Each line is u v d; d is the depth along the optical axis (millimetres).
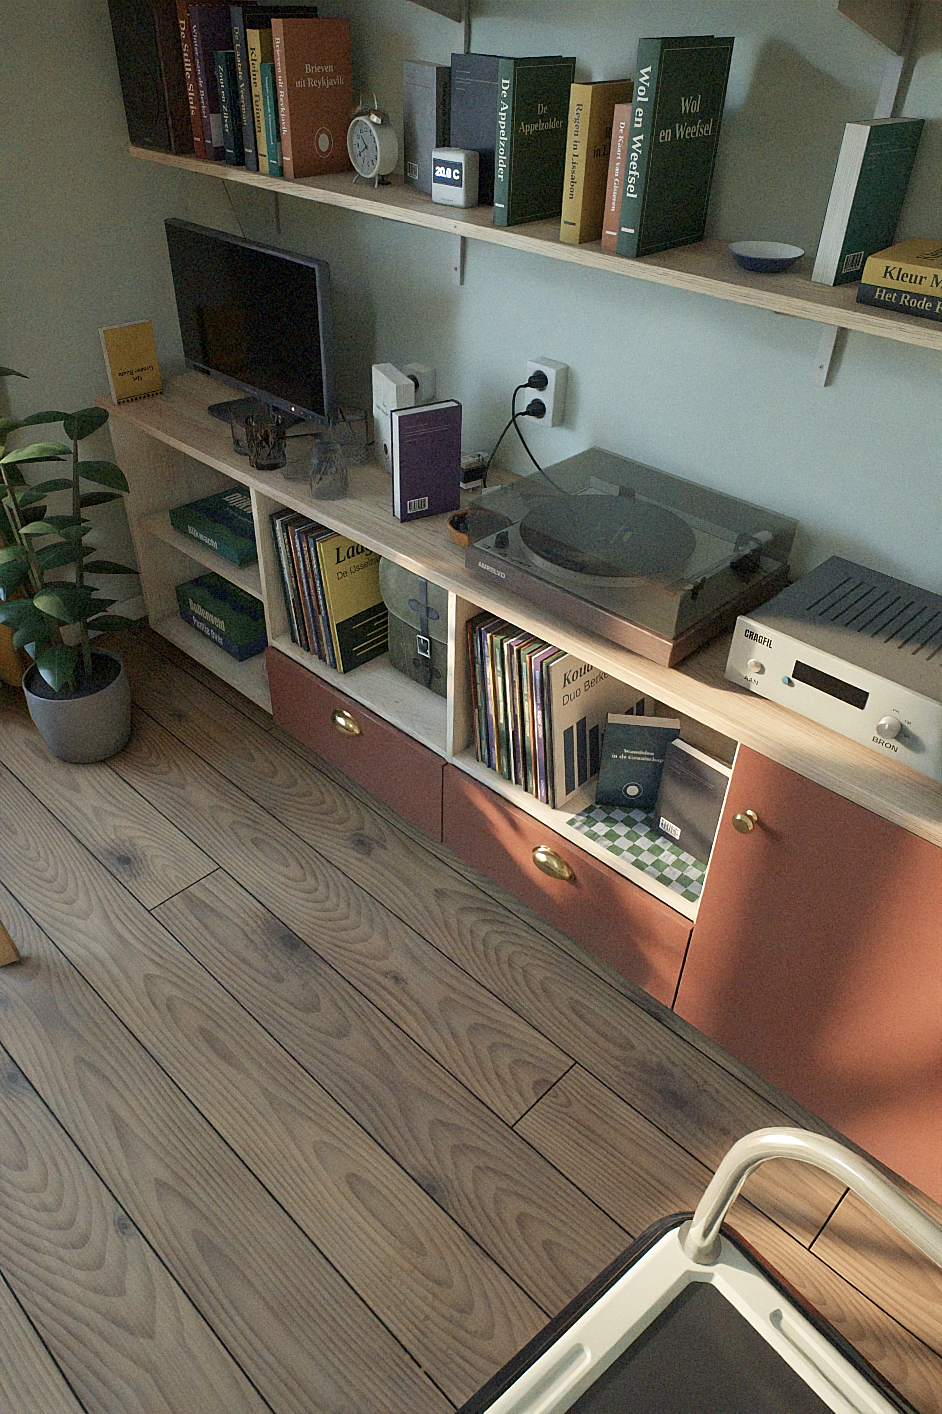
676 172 1415
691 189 1458
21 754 2442
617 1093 1744
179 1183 1598
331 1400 1362
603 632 1537
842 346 1501
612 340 1787
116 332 2245
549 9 1601
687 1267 887
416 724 2062
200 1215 1558
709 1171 1634
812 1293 1487
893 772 1323
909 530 1550
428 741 2020
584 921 1870
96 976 1918
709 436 1731
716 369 1666
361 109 1776
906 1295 1488
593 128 1410
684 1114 1715
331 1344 1417
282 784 2375
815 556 1685
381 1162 1634
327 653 2216
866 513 1588
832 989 1488
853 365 1501
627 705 1928
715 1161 1648
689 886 1714
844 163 1253
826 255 1316
